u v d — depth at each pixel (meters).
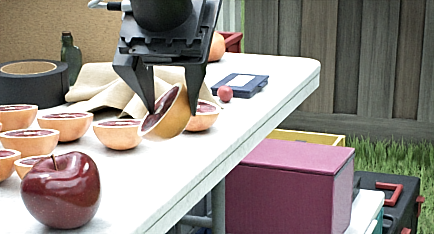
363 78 3.235
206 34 0.890
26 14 1.454
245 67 1.517
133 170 1.066
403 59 3.173
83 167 0.883
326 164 1.818
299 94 1.453
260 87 1.384
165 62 0.880
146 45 0.876
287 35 3.289
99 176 0.899
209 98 1.274
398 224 2.264
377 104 3.252
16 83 1.290
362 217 2.010
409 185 2.501
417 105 3.215
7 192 1.007
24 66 1.373
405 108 3.234
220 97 1.320
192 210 1.982
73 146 1.152
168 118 0.919
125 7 0.889
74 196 0.867
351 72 3.256
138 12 0.862
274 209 1.856
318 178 1.793
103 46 1.426
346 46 3.228
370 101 3.257
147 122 0.957
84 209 0.881
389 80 3.205
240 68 1.512
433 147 3.236
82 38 1.434
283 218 1.855
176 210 1.021
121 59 0.898
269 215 1.865
